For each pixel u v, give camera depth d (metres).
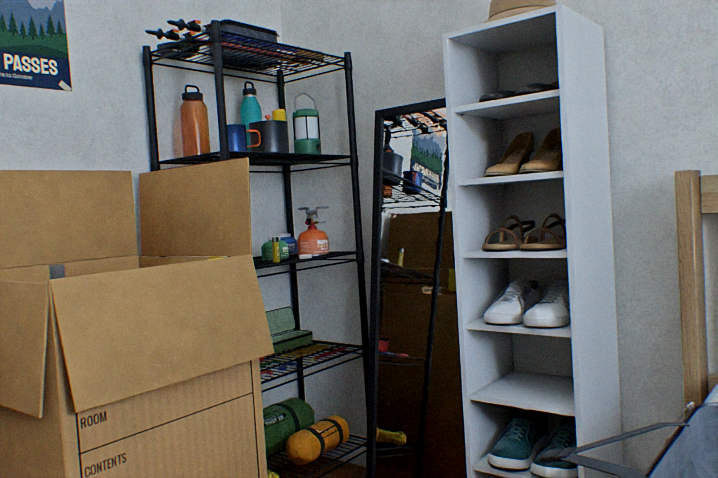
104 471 1.268
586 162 1.559
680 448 0.843
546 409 1.559
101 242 1.816
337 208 2.340
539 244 1.534
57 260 1.715
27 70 1.702
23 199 1.652
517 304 1.654
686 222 1.493
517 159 1.727
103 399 1.209
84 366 1.198
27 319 1.237
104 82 1.876
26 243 1.654
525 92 1.534
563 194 1.774
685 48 1.581
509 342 1.889
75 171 1.764
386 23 2.143
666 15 1.603
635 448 1.728
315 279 2.436
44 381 1.234
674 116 1.608
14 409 1.332
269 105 2.396
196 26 1.761
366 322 2.222
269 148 1.981
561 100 1.468
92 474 1.248
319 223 2.402
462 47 1.707
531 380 1.784
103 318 1.251
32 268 1.656
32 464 1.296
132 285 1.317
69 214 1.746
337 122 2.310
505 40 1.702
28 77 1.704
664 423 0.868
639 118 1.660
